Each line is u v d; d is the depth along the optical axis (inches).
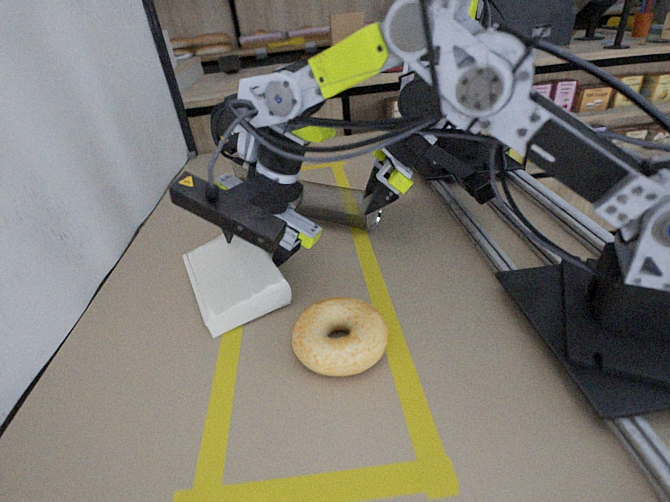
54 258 19.23
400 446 12.86
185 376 16.39
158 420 14.68
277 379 15.77
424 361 15.75
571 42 56.62
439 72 12.07
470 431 13.03
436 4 11.07
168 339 18.43
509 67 11.37
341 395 14.81
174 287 22.01
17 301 16.62
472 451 12.45
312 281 21.13
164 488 12.47
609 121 59.90
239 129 16.95
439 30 11.41
